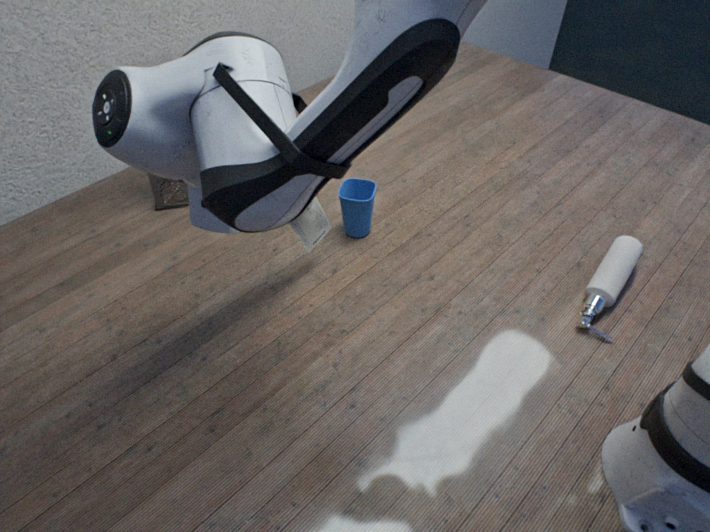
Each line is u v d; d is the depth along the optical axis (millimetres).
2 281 852
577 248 892
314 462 622
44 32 911
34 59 922
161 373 717
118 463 623
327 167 378
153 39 1067
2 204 1013
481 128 1193
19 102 940
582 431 646
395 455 627
